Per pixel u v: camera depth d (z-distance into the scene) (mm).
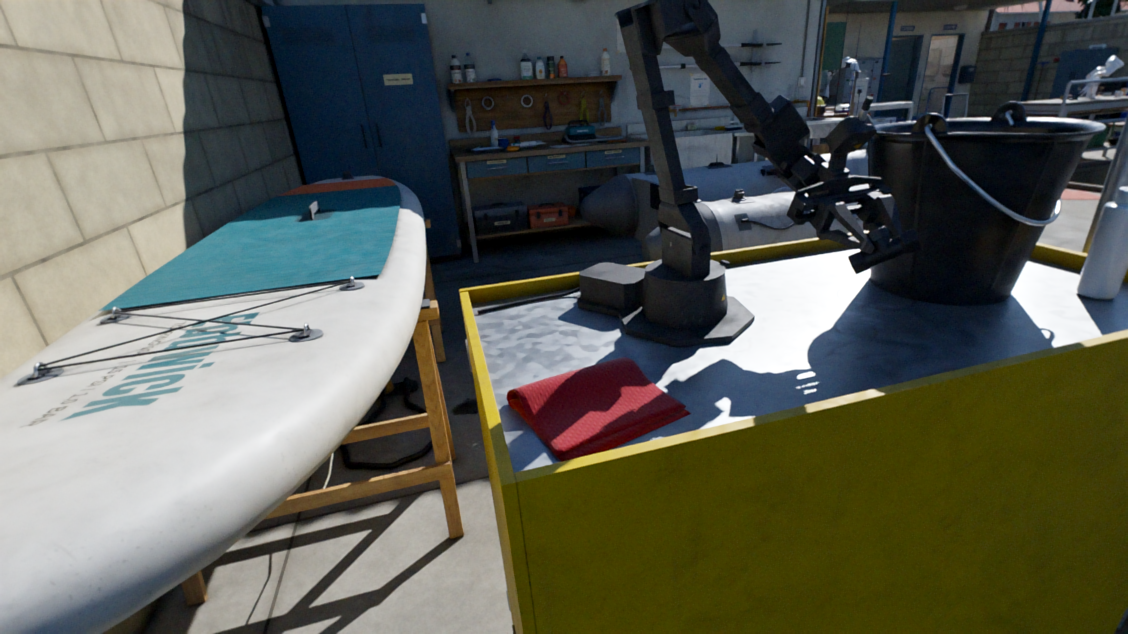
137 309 1141
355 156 3934
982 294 821
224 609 1455
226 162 2520
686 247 768
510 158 4143
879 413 574
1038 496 735
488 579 1500
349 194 2525
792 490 580
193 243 2049
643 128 5020
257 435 638
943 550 716
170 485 532
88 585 456
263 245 1666
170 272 1435
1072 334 727
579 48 4611
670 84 4954
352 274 1331
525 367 723
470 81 4339
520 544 496
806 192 723
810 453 566
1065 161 720
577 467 482
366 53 3715
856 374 660
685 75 4963
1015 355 682
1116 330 731
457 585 1487
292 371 804
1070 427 693
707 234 749
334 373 826
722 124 5232
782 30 5070
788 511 591
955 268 808
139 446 590
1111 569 894
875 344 731
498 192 4869
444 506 1623
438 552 1599
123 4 1829
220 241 1748
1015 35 11592
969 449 647
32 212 1261
